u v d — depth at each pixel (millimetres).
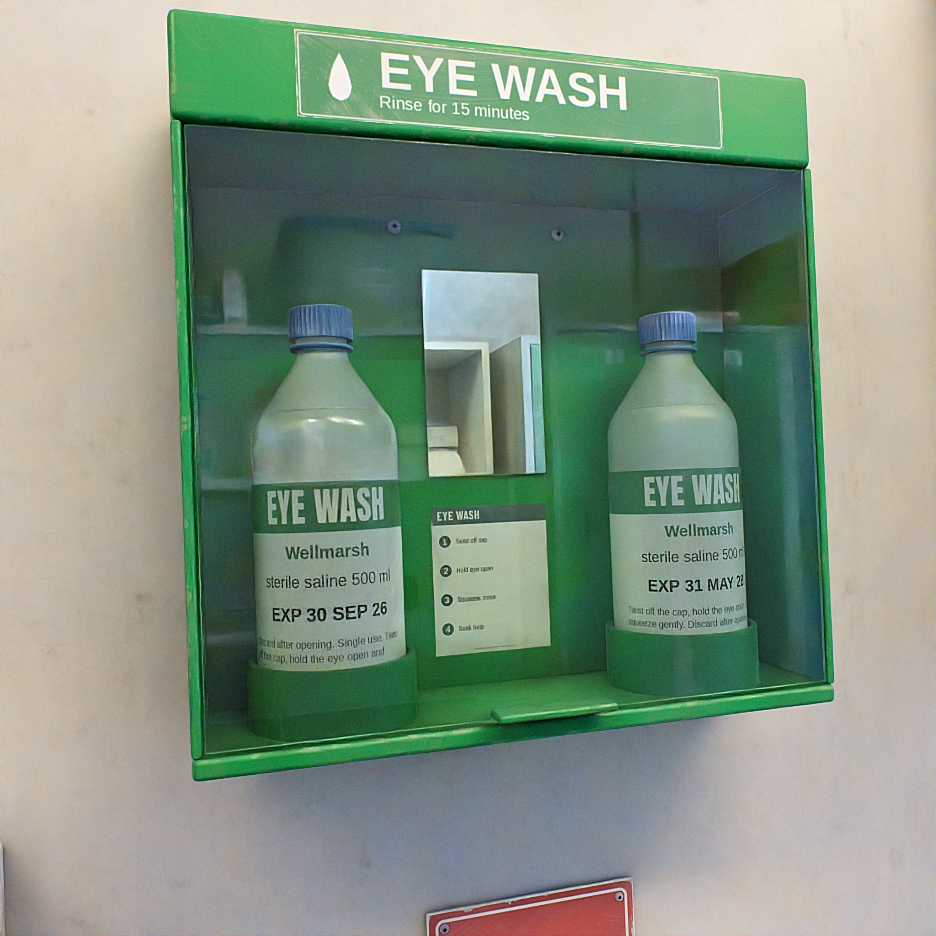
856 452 579
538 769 511
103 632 447
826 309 576
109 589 448
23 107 443
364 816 482
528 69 416
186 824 455
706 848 540
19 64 443
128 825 448
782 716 558
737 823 547
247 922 463
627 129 430
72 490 444
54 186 446
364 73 394
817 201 576
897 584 586
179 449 459
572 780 517
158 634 454
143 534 453
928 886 586
